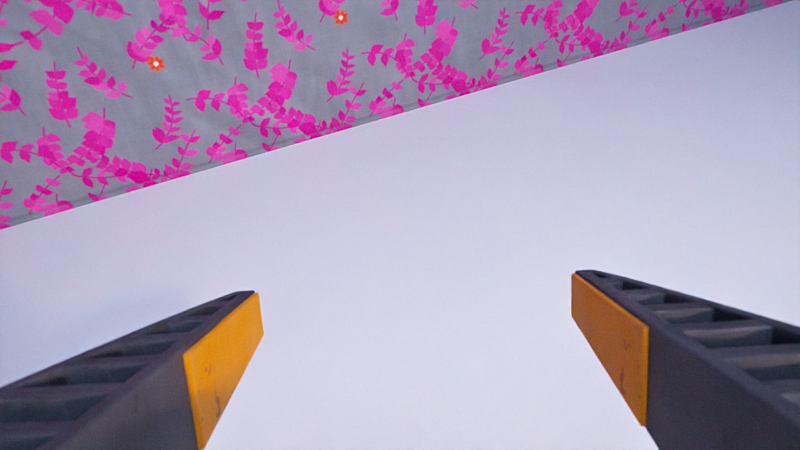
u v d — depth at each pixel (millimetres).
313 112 512
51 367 87
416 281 362
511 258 368
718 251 349
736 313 92
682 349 79
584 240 372
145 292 387
